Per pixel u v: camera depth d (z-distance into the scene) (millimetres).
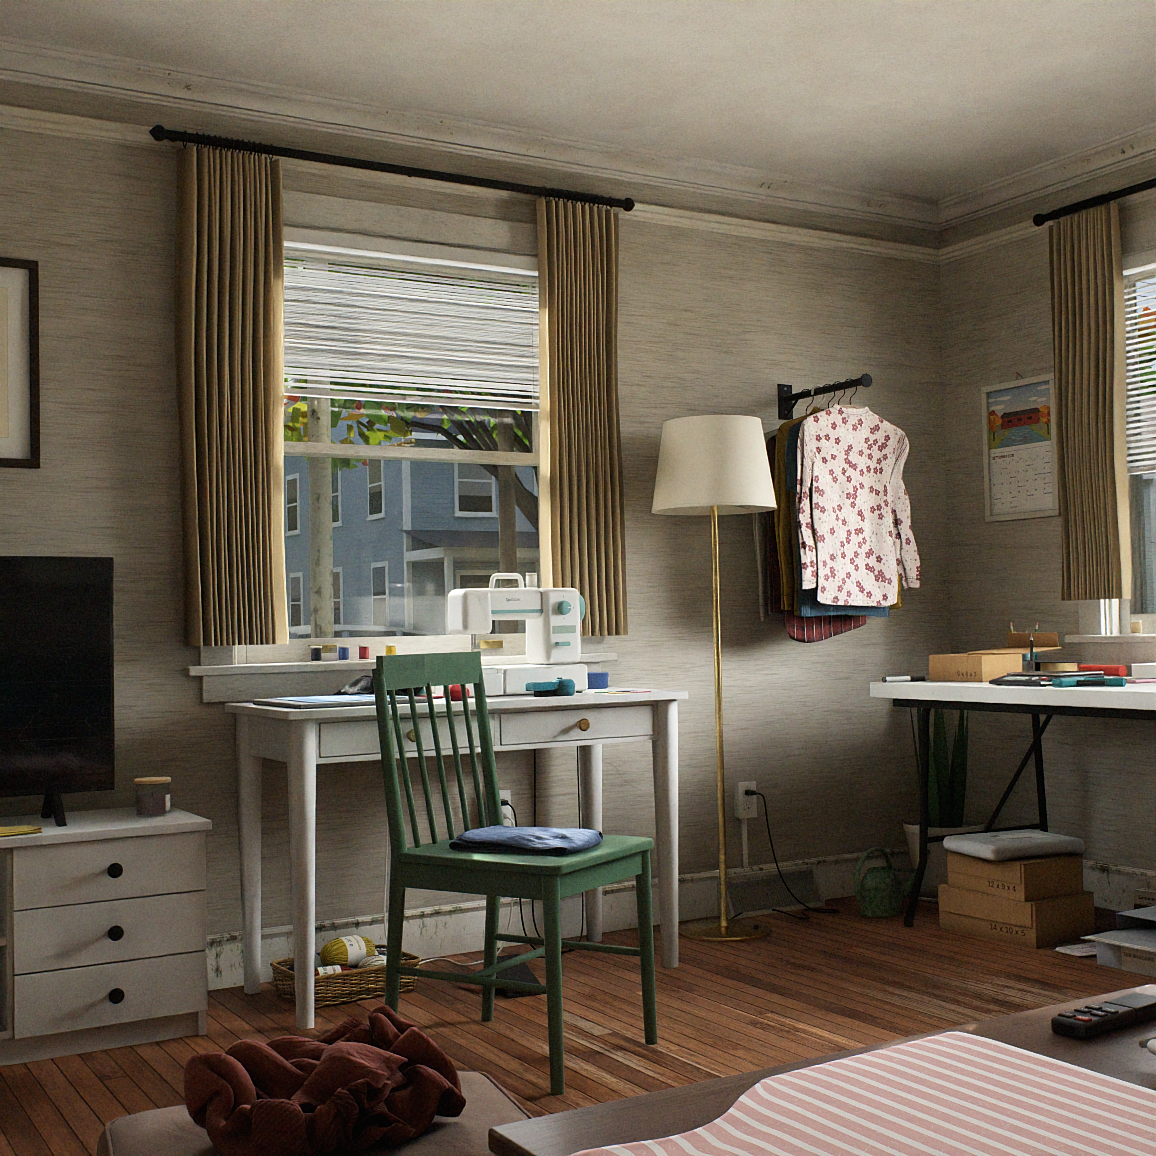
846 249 5032
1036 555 4880
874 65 3897
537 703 3727
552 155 4438
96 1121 2795
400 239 4185
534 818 4294
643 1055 3147
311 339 4009
